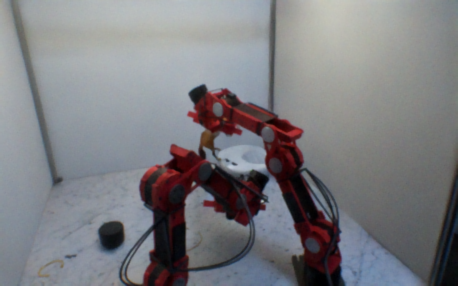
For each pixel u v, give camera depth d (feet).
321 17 4.062
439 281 2.922
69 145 4.922
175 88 5.144
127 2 4.531
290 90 5.055
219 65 5.246
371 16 3.278
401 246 3.304
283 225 3.909
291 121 5.156
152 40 4.800
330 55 3.991
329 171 4.340
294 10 4.639
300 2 4.466
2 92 3.388
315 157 4.624
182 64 5.054
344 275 3.164
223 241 3.655
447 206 2.679
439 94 2.687
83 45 4.536
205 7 4.881
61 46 4.455
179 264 2.409
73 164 5.035
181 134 5.432
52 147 4.854
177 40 4.912
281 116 5.465
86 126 4.909
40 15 4.261
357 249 3.502
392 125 3.206
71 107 4.754
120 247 3.589
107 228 3.554
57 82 4.587
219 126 3.289
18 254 3.225
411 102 2.959
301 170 3.023
